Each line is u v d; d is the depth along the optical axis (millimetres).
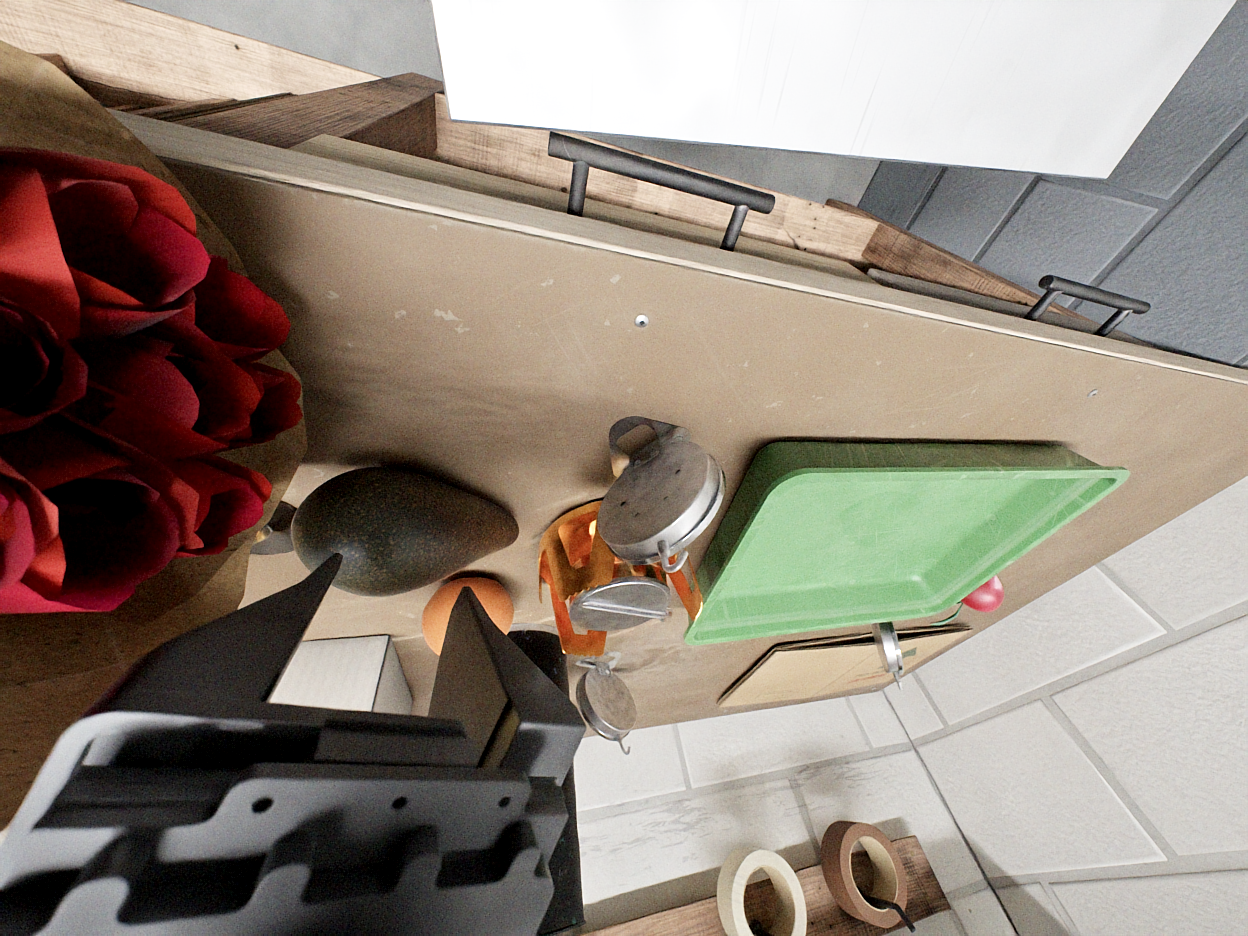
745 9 187
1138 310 413
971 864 726
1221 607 499
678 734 761
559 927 265
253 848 64
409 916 72
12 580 70
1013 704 694
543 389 219
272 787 64
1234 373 361
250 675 80
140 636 136
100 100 566
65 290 86
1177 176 552
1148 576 557
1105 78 233
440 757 83
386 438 222
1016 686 690
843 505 347
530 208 190
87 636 130
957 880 704
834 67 207
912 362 256
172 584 141
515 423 231
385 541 187
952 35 207
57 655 124
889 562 444
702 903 591
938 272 757
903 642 614
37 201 80
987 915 679
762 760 763
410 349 191
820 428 282
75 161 92
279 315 152
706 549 362
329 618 327
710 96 206
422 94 581
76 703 116
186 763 68
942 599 455
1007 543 394
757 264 220
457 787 78
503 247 169
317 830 68
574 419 237
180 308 108
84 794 58
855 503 349
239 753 72
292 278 163
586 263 180
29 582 80
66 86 110
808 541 379
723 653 554
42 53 514
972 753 747
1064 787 626
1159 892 533
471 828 81
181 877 60
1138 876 552
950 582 446
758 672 597
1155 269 566
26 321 88
